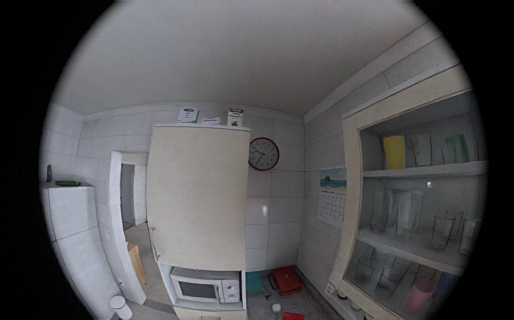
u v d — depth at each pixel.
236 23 0.283
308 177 1.094
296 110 1.030
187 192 0.477
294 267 1.047
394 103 0.174
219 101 0.917
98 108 0.471
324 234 0.788
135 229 2.278
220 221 0.506
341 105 0.687
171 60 0.411
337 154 0.751
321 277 0.688
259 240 1.005
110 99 0.471
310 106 0.935
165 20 0.170
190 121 0.596
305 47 0.397
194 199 0.484
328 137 0.845
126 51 0.205
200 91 0.756
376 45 0.241
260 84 0.721
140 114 0.767
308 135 1.120
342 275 0.276
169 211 0.446
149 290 0.810
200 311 0.406
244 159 0.552
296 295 0.695
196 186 0.490
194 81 0.636
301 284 0.735
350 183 0.335
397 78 0.269
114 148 0.661
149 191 0.424
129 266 0.651
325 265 0.694
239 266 0.508
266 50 0.443
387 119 0.206
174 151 0.470
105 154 0.622
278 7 0.208
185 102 0.857
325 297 0.567
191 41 0.333
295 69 0.560
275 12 0.233
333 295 0.428
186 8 0.156
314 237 0.895
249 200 1.008
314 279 0.753
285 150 1.118
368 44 0.259
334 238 0.683
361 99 0.519
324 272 0.677
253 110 1.038
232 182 0.532
